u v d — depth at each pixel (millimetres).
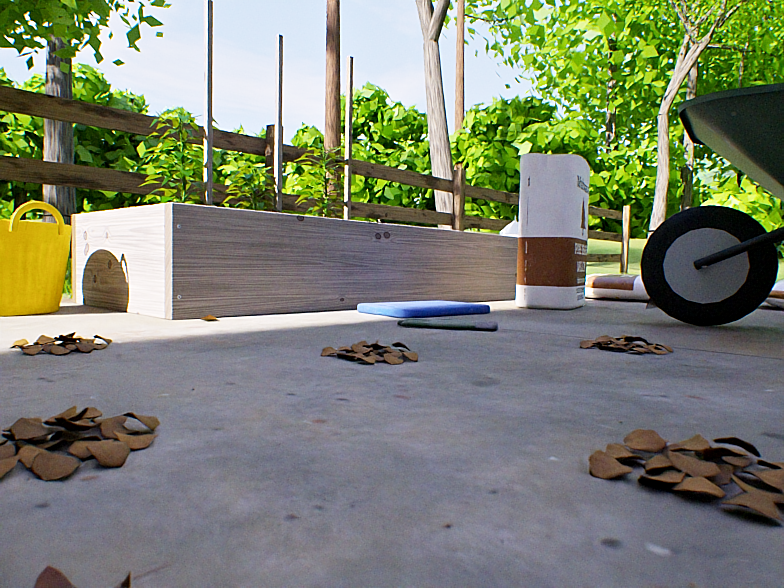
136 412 572
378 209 5293
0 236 1402
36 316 1470
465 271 2371
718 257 1504
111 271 1690
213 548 305
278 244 1668
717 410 632
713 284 1556
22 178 3182
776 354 1074
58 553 297
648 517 355
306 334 1221
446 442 497
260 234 1620
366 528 332
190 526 330
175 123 1847
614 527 340
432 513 354
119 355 906
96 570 281
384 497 377
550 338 1243
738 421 587
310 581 276
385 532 328
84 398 625
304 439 497
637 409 629
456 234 2310
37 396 629
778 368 917
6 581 270
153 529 325
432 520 344
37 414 557
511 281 2647
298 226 1718
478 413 597
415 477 413
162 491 379
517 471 430
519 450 479
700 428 558
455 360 927
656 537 329
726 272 1539
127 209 1601
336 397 654
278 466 430
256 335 1187
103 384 696
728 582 283
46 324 1301
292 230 1702
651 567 295
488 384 745
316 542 314
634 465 449
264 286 1640
